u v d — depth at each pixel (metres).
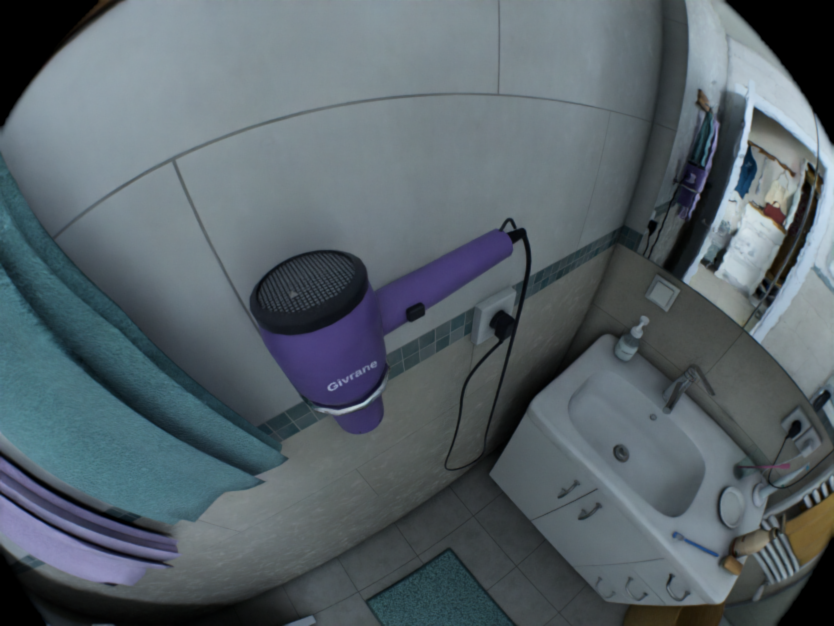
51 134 0.052
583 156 0.369
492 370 0.674
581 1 0.163
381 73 0.168
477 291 0.430
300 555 0.823
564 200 0.414
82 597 0.242
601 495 0.603
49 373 0.096
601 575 0.734
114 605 0.359
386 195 0.247
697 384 0.625
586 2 0.165
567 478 0.711
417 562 1.117
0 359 0.058
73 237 0.106
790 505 0.264
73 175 0.084
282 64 0.129
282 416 0.349
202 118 0.125
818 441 0.216
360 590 1.032
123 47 0.053
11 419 0.067
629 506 0.502
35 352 0.082
